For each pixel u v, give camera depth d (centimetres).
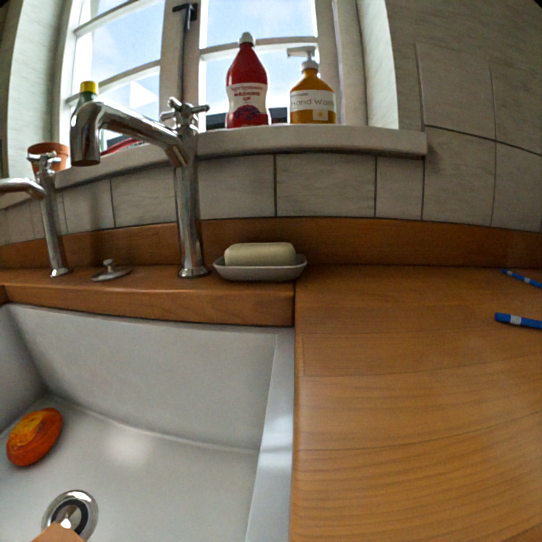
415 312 16.7
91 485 19.9
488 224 28.2
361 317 16.6
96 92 34.9
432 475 5.0
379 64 27.7
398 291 21.4
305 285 24.2
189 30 35.8
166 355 25.0
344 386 9.9
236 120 31.4
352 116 38.2
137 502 19.4
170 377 26.1
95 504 17.4
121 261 36.1
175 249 34.3
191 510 19.8
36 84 34.0
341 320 16.4
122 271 29.9
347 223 30.4
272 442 10.9
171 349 24.6
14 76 27.0
